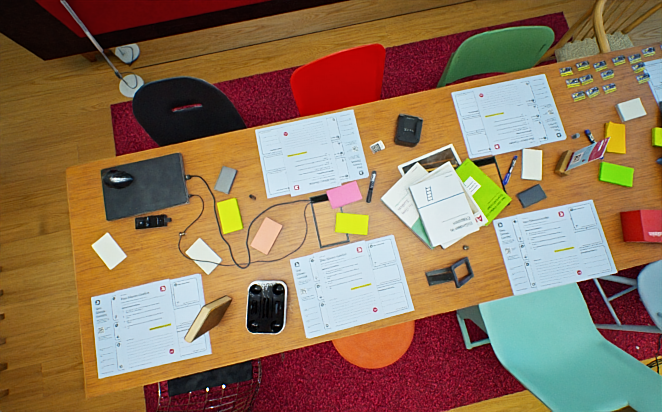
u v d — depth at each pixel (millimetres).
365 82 1193
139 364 942
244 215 1017
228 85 1877
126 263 991
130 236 1004
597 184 1038
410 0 1867
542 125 1069
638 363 1029
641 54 1114
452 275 893
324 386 1618
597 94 1087
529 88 1090
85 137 1840
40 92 1884
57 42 1495
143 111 1075
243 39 1872
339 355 1640
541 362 1201
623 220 1009
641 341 1659
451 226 962
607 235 1011
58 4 1306
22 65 1911
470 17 1976
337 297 975
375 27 1963
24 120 1855
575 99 1086
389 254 998
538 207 1025
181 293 976
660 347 1653
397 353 1210
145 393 1611
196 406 1599
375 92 1253
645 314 1675
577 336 1222
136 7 1402
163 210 1018
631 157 1053
